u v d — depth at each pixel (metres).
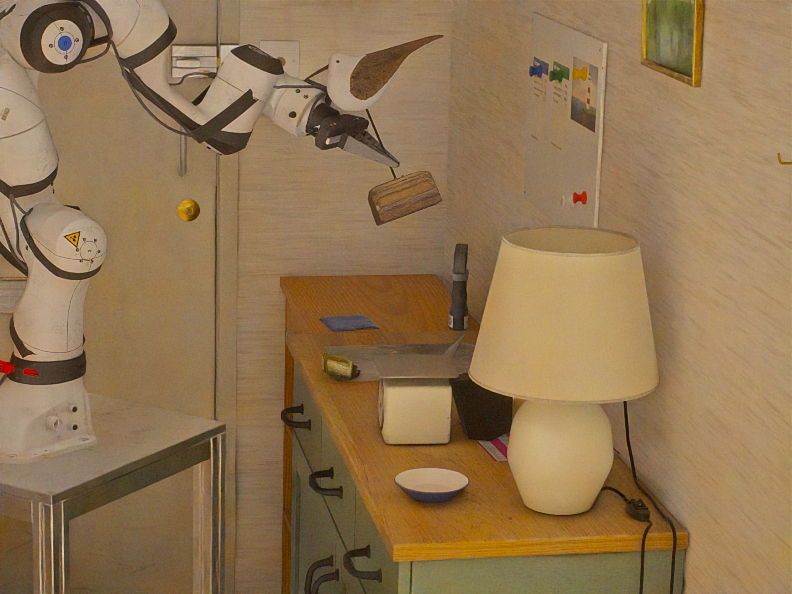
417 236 4.354
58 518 3.017
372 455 3.066
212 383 4.349
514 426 2.827
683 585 2.817
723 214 2.630
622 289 2.713
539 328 2.701
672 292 2.842
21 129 3.055
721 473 2.655
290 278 4.268
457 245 3.894
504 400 3.135
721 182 2.635
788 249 2.409
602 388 2.702
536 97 3.535
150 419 3.360
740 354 2.577
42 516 3.010
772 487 2.474
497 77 3.858
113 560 4.406
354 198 4.308
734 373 2.600
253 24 4.176
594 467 2.794
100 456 3.165
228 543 4.430
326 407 3.302
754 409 2.531
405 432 3.112
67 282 3.121
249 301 4.320
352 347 3.661
